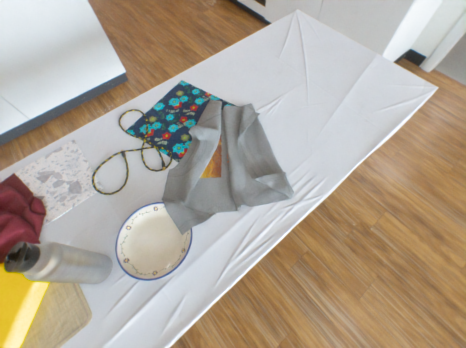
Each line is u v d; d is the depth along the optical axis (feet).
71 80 5.672
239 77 3.158
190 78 3.160
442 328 3.829
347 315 3.931
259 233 2.147
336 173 2.440
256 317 3.933
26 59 4.841
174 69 6.953
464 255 4.364
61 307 1.879
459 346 3.714
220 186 2.377
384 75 3.143
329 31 3.631
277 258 4.378
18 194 2.296
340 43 3.485
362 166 5.299
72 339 1.785
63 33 4.957
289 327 3.860
